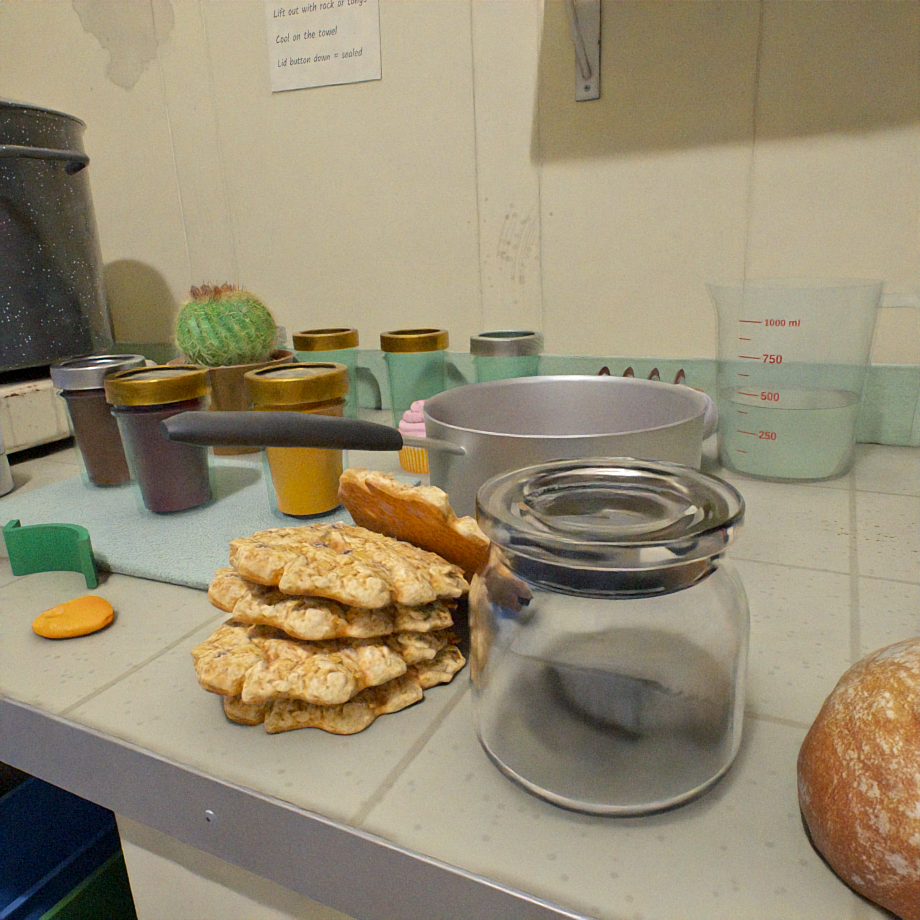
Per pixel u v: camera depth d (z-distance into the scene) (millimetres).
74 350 738
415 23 754
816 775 221
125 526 513
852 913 208
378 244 845
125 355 611
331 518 510
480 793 260
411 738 290
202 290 678
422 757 279
